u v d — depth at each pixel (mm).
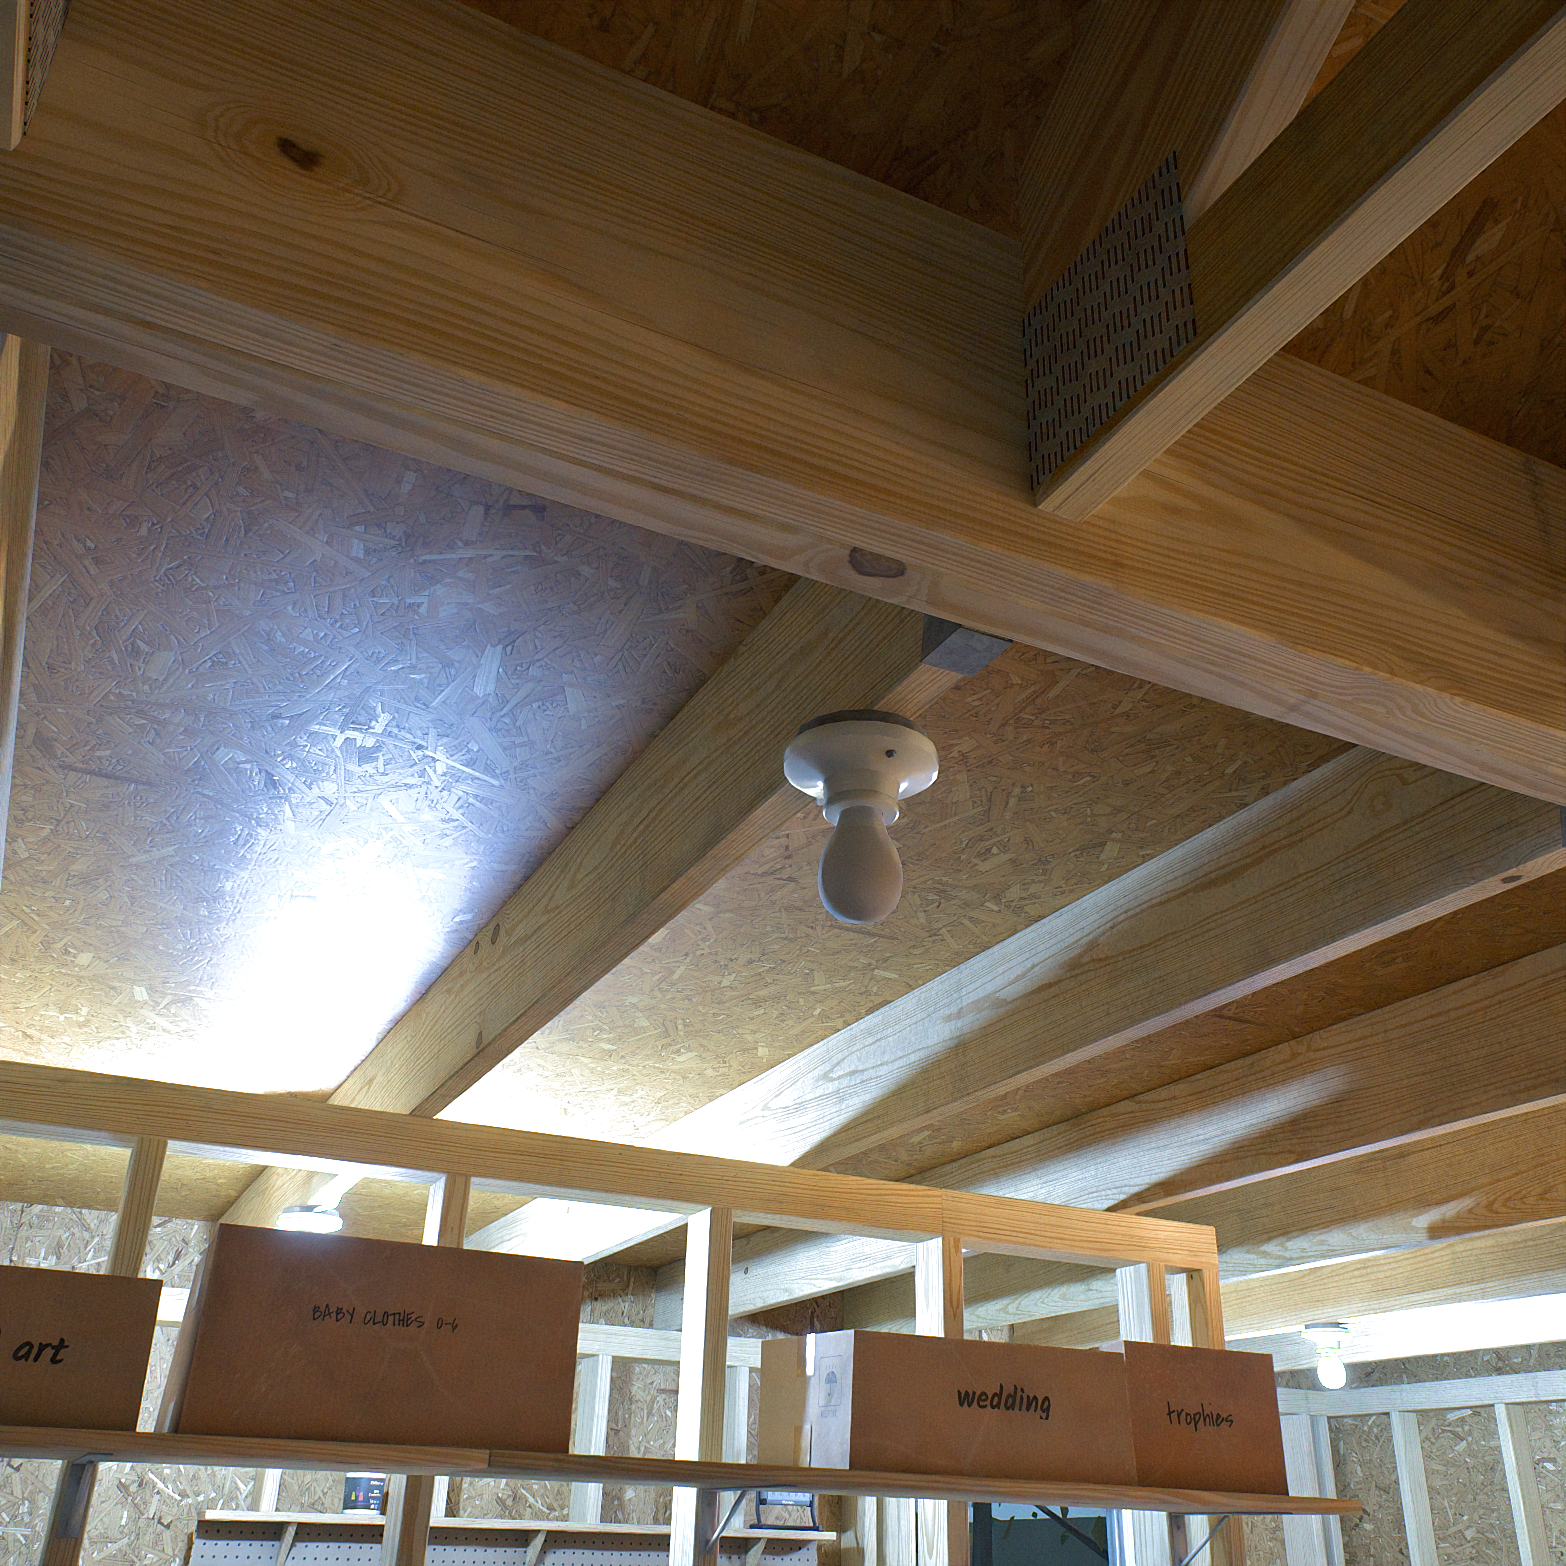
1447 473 1170
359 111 833
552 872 1773
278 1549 3612
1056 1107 2750
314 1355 1743
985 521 924
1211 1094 2488
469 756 1586
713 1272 2283
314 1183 2763
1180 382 844
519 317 826
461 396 810
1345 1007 2215
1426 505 1140
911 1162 3166
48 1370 1634
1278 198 789
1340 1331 3713
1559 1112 2607
